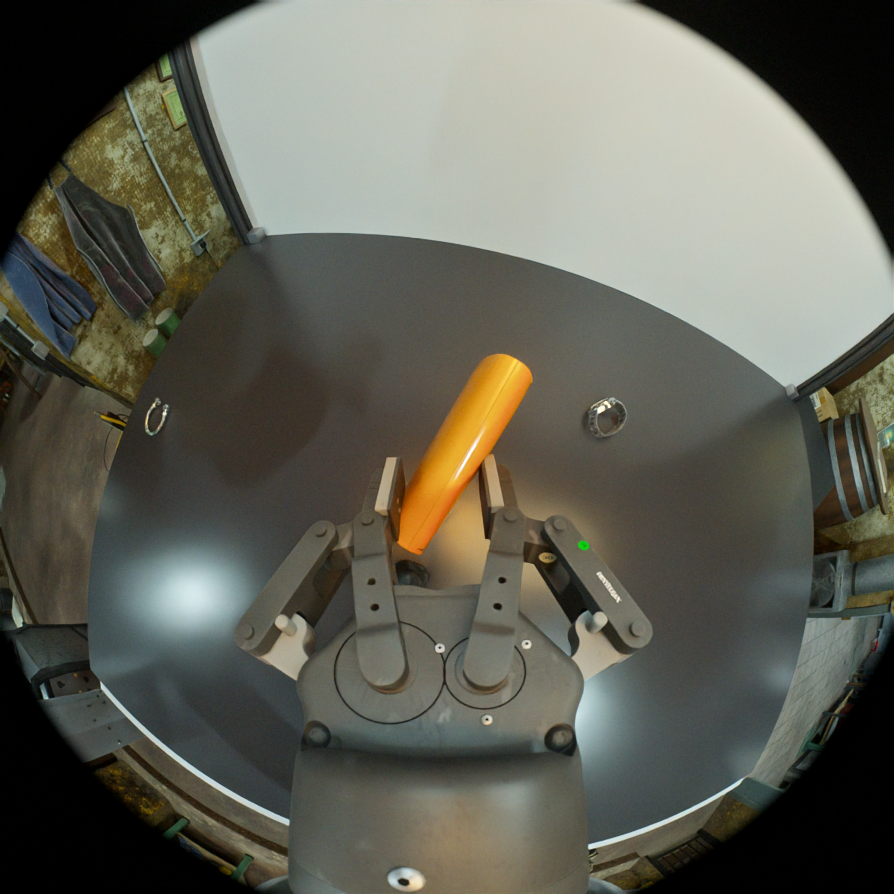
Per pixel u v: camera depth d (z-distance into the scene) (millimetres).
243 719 276
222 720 266
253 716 282
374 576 86
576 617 91
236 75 153
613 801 228
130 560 337
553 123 288
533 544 106
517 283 570
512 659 68
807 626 896
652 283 537
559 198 434
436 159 409
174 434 426
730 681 306
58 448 1073
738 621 353
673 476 448
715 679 313
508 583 83
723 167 210
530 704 57
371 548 101
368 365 485
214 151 322
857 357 251
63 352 471
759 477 458
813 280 251
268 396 459
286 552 381
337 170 443
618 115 228
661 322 575
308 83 228
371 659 62
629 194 368
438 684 63
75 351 576
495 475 132
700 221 341
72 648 333
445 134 353
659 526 418
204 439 427
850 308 201
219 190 425
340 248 594
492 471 134
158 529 367
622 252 498
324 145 379
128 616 297
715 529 417
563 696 57
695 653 339
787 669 282
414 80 245
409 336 508
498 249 598
